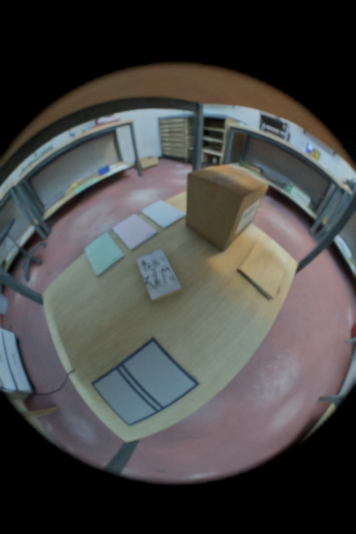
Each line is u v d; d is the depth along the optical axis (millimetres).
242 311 397
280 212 1010
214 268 478
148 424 214
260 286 412
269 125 441
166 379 301
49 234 986
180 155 1544
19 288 270
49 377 358
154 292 410
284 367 407
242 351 334
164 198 1055
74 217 1059
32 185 620
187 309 411
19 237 822
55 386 336
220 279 456
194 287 445
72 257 788
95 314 403
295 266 471
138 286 453
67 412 245
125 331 379
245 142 1027
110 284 459
